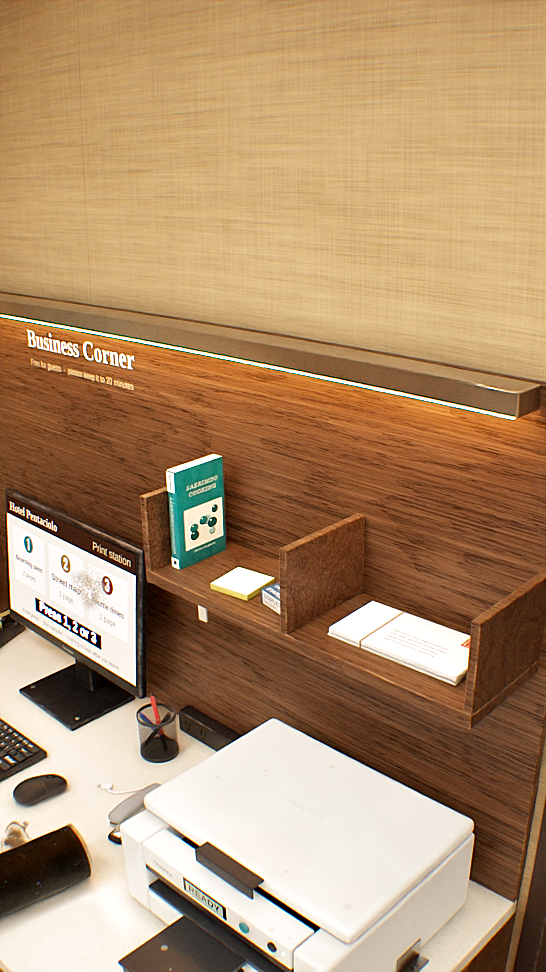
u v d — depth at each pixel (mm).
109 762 1810
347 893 1215
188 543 1560
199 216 1519
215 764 1497
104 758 1822
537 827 1374
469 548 1304
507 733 1346
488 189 1138
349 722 1588
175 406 1677
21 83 1773
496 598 1295
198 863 1316
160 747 1856
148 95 1522
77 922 1398
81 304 1801
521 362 1180
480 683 1138
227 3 1341
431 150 1178
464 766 1426
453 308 1229
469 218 1171
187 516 1543
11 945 1344
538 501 1203
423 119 1172
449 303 1231
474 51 1090
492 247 1160
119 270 1709
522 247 1130
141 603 1768
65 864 1428
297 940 1172
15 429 2122
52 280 1876
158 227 1599
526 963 1453
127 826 1392
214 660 1816
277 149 1360
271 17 1292
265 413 1518
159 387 1695
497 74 1079
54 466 2040
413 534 1370
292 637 1344
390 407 1333
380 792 1424
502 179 1120
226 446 1609
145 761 1815
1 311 1912
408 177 1216
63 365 1903
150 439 1758
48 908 1425
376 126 1226
